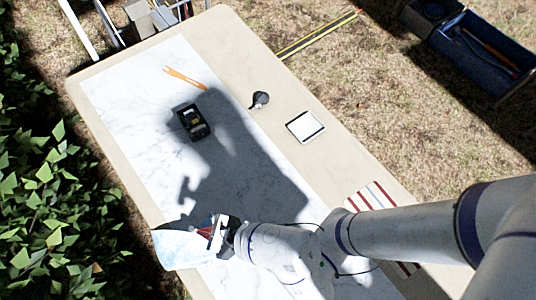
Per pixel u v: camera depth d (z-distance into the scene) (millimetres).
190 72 1318
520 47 2234
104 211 1156
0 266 551
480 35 2398
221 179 1128
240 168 1148
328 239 827
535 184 365
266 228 783
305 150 1185
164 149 1171
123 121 1215
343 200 1109
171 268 997
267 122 1231
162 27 1515
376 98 2194
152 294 1652
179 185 1115
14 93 1281
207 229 961
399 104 2177
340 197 1113
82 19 2416
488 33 2346
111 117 1220
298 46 2349
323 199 1109
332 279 1002
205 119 1228
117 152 1162
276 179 1134
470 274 1020
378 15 2518
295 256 695
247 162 1158
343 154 1182
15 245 612
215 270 1004
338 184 1133
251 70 1332
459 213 441
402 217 578
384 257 655
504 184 407
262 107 1259
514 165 2010
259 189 1116
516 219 344
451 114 2153
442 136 2084
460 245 436
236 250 817
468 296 316
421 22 2343
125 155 1157
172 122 1219
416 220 540
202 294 976
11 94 1265
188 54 1357
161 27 1515
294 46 2348
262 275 1001
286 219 1075
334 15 2505
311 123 1231
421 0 2549
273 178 1135
